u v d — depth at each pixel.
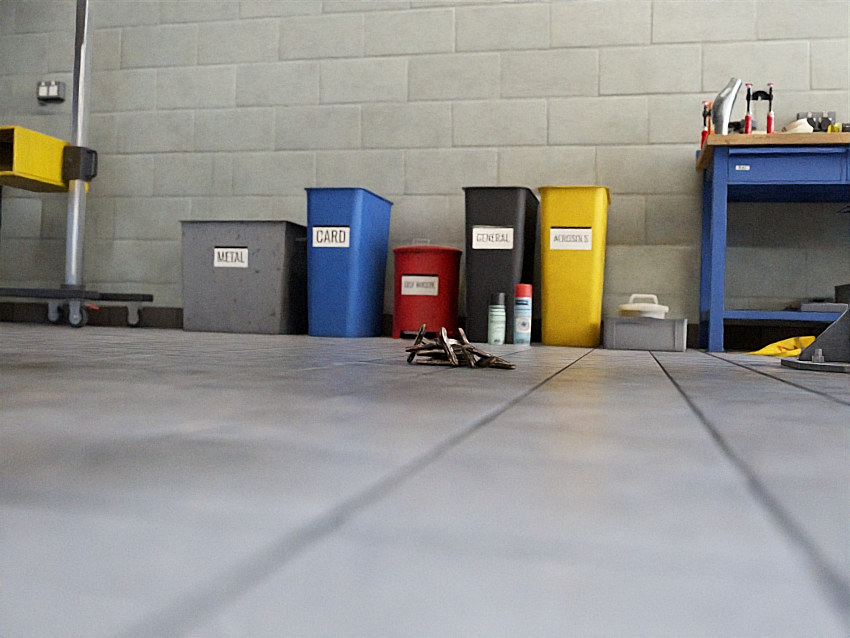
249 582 0.273
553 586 0.279
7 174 3.639
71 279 3.923
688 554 0.323
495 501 0.409
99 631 0.227
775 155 3.075
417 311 3.588
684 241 3.649
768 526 0.373
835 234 3.504
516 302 3.193
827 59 3.522
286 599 0.258
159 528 0.338
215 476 0.449
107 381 1.014
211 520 0.355
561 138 3.784
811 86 3.536
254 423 0.671
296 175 4.086
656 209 3.680
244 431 0.623
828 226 3.511
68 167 3.915
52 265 4.408
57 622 0.232
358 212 3.474
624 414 0.831
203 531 0.336
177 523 0.347
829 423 0.803
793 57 3.555
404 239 3.951
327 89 4.056
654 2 3.696
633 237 3.702
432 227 3.920
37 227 4.435
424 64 3.943
